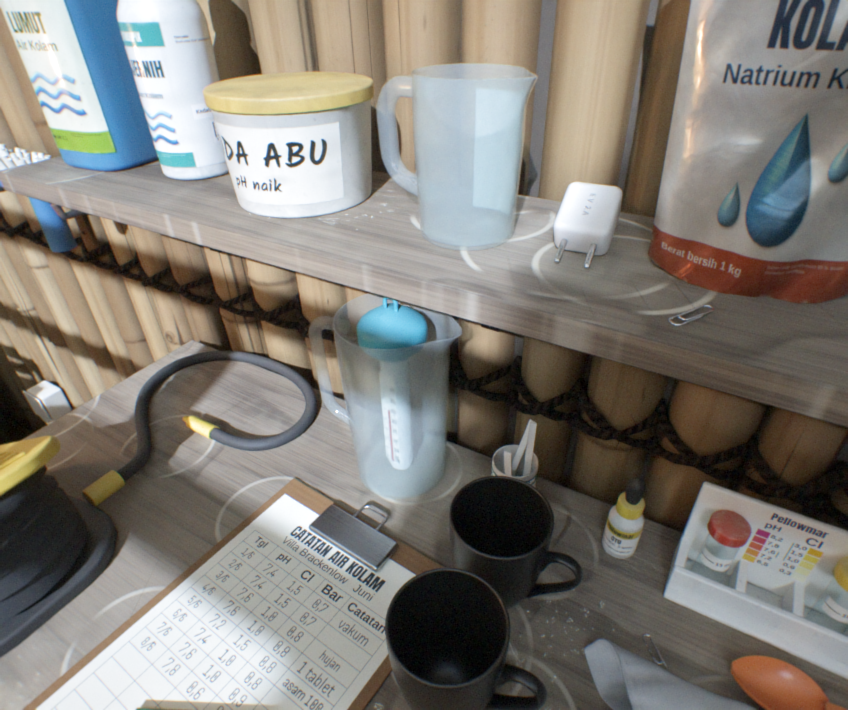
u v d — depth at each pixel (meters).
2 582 0.448
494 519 0.494
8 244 1.088
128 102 0.519
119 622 0.476
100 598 0.495
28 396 1.334
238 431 0.678
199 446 0.657
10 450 0.522
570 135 0.423
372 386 0.713
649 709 0.388
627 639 0.457
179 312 0.894
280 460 0.636
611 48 0.383
